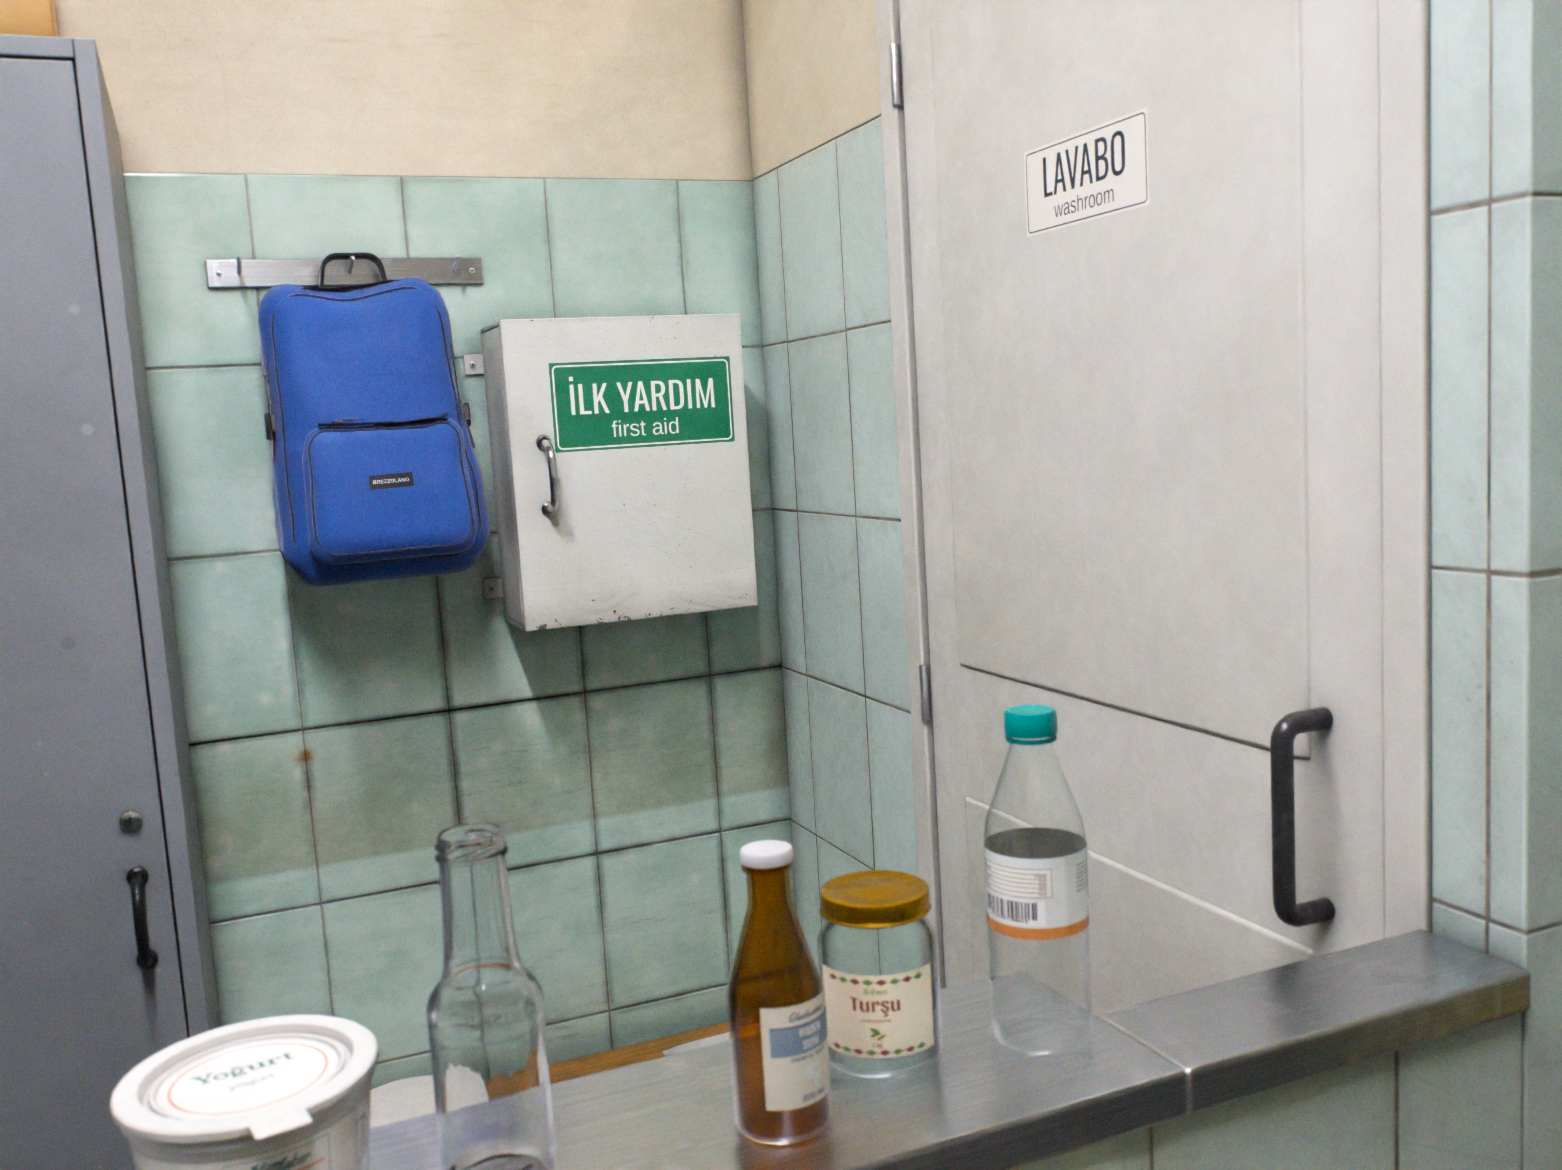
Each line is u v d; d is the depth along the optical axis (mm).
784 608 2131
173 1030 1465
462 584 1962
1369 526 1043
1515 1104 961
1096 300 1321
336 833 1924
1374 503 1036
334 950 1937
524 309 1961
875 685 1860
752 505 2125
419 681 1950
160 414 1789
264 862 1889
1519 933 954
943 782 1714
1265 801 1179
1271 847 1178
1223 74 1132
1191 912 1283
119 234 1431
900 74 1634
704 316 1916
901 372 1689
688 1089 840
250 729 1867
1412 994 911
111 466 1394
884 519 1785
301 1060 717
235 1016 1892
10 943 1397
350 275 1859
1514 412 916
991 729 1592
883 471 1774
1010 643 1529
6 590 1367
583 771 2056
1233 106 1126
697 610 1950
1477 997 919
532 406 1833
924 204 1611
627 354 1877
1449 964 955
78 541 1388
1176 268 1210
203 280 1795
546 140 1954
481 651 1981
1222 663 1207
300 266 1833
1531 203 891
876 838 1907
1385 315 998
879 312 1739
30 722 1386
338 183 1849
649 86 2005
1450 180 943
